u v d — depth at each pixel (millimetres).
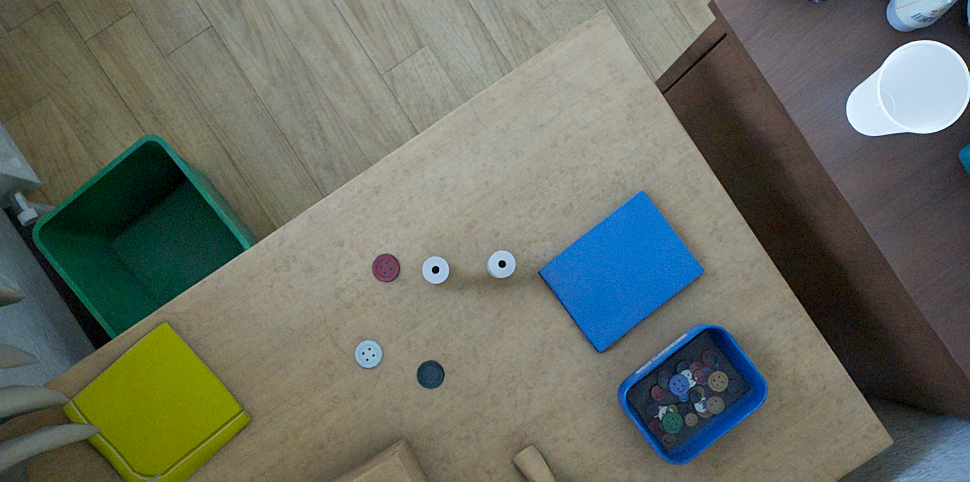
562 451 1024
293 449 1024
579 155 1031
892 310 1034
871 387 1240
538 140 1031
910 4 891
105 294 1574
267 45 1776
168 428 1016
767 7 944
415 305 1027
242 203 1770
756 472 1024
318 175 1772
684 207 1030
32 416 1025
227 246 1765
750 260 1029
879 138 941
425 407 1025
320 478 1024
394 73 1776
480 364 1026
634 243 1018
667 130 1031
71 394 1025
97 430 962
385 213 1029
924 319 943
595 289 1017
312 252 1028
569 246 1024
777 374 1026
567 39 1033
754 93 1020
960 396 1012
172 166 1668
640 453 1025
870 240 944
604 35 1033
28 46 1776
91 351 1683
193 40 1776
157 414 1014
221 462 1024
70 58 1775
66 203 1500
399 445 980
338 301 1027
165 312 1027
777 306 1028
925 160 941
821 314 1244
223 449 1024
